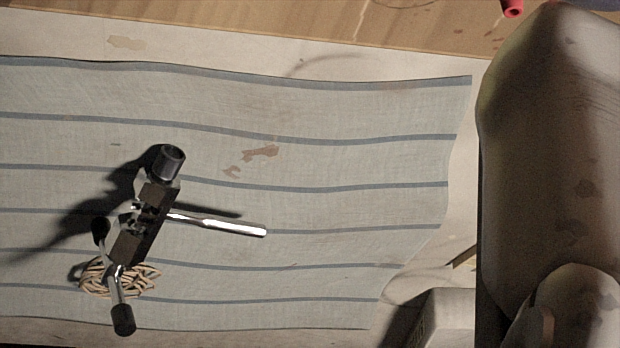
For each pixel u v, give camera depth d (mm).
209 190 699
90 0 524
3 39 578
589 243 72
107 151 661
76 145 655
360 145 663
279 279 798
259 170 681
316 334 876
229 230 692
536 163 82
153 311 833
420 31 549
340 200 712
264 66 602
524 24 98
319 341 887
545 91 88
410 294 825
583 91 86
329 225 738
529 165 83
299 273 792
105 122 638
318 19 539
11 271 777
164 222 730
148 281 777
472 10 537
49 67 594
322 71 607
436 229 746
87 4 526
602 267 70
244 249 762
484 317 80
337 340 886
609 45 92
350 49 593
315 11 535
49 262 768
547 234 75
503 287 76
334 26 544
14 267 772
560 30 91
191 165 676
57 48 585
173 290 807
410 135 657
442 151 670
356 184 699
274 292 814
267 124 644
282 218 730
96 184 690
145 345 883
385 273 793
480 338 79
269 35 549
